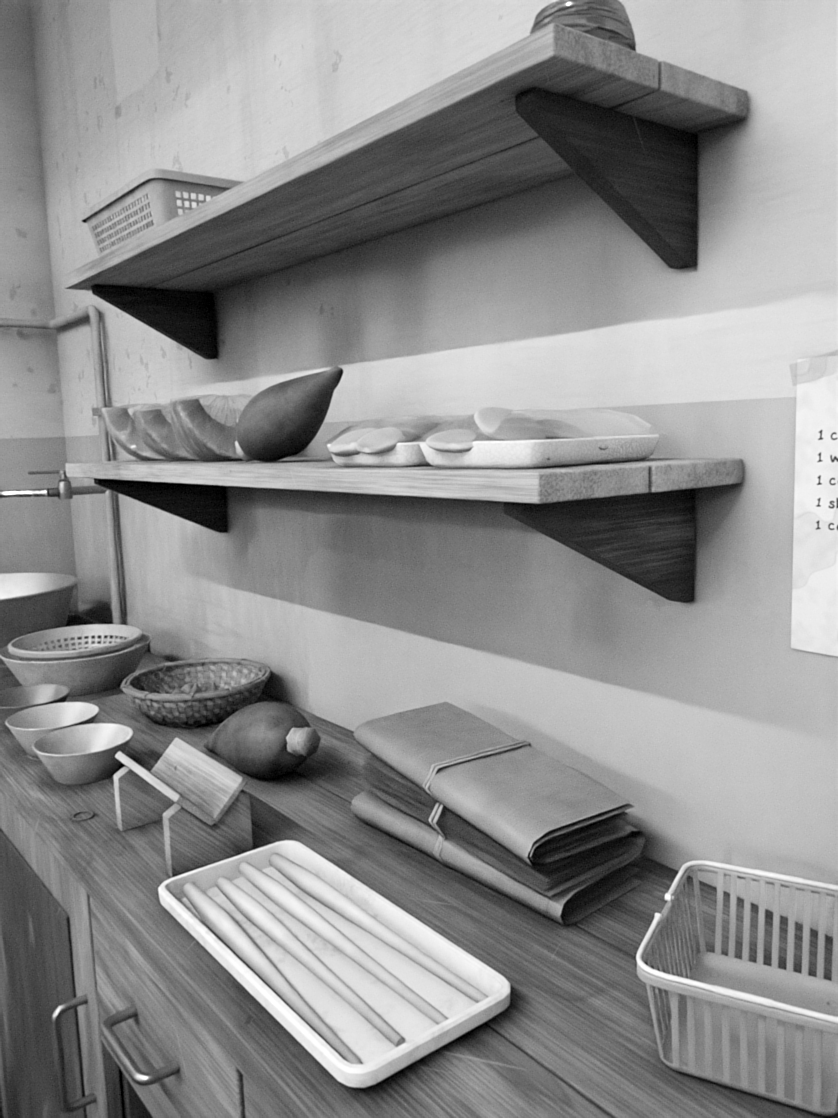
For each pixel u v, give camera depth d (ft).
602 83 2.151
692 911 2.637
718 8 2.482
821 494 2.379
